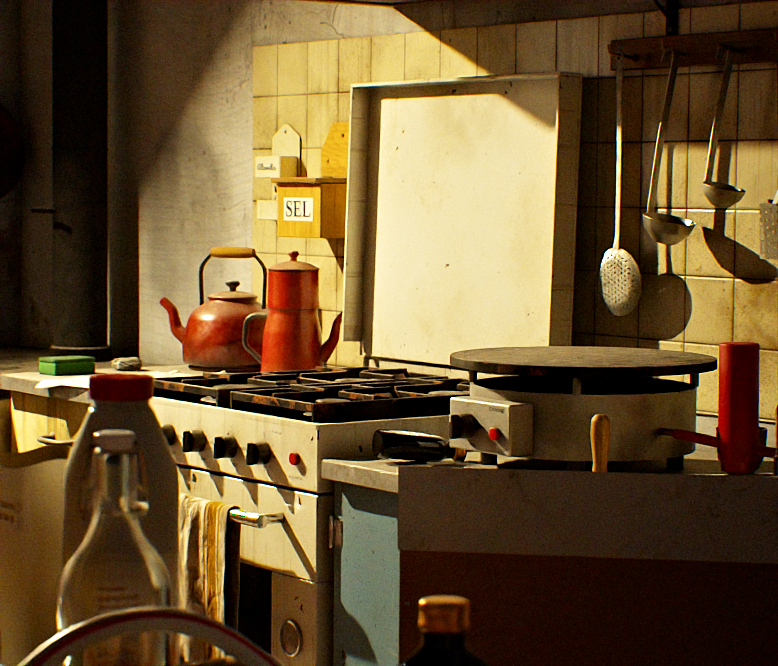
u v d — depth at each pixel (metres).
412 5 3.982
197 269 4.633
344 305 4.003
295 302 4.031
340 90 4.171
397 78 4.021
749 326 3.315
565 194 3.534
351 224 4.000
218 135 4.542
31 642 1.676
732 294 3.341
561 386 3.148
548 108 3.599
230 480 3.468
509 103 3.681
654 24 3.460
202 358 4.194
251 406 3.511
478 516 1.913
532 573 1.912
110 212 4.930
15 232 5.286
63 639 1.330
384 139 3.972
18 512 1.669
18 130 5.195
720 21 3.341
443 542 1.919
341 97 4.169
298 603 3.321
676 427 3.076
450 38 3.888
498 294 3.705
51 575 1.680
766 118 3.270
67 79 4.727
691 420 3.118
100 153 4.761
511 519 1.908
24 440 4.090
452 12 3.887
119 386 1.584
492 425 3.043
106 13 4.762
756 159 3.290
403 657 1.936
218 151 4.545
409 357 3.911
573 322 3.645
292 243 4.324
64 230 4.754
